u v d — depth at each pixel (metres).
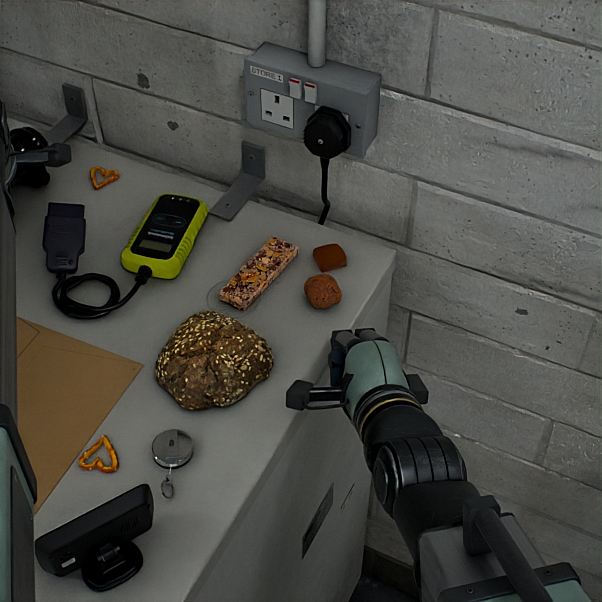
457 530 0.646
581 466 1.311
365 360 0.846
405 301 1.247
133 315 1.051
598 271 1.068
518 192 1.044
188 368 0.958
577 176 0.995
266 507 0.991
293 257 1.109
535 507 1.425
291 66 1.029
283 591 1.196
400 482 0.728
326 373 1.011
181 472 0.916
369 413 0.807
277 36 1.051
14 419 0.601
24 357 1.009
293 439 0.999
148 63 1.170
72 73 1.248
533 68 0.934
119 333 1.034
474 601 0.574
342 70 1.024
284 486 1.029
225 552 0.911
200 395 0.957
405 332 1.295
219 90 1.146
